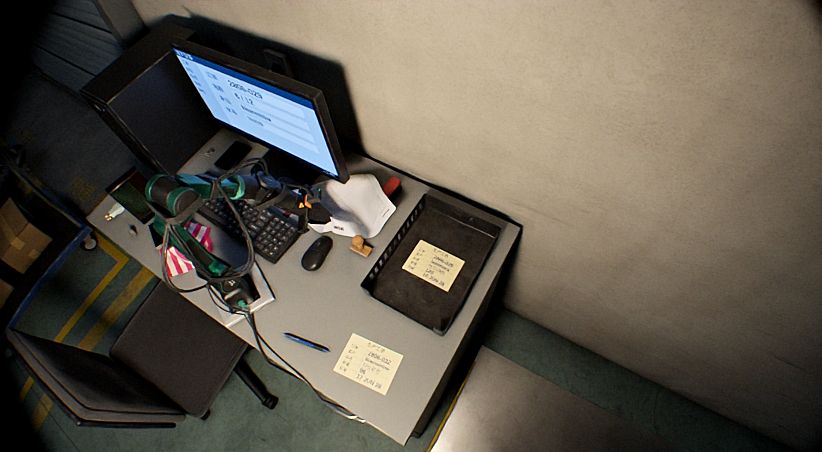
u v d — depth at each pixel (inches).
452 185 48.23
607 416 61.92
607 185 35.17
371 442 60.77
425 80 36.36
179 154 49.92
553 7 24.89
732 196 28.81
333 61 40.79
